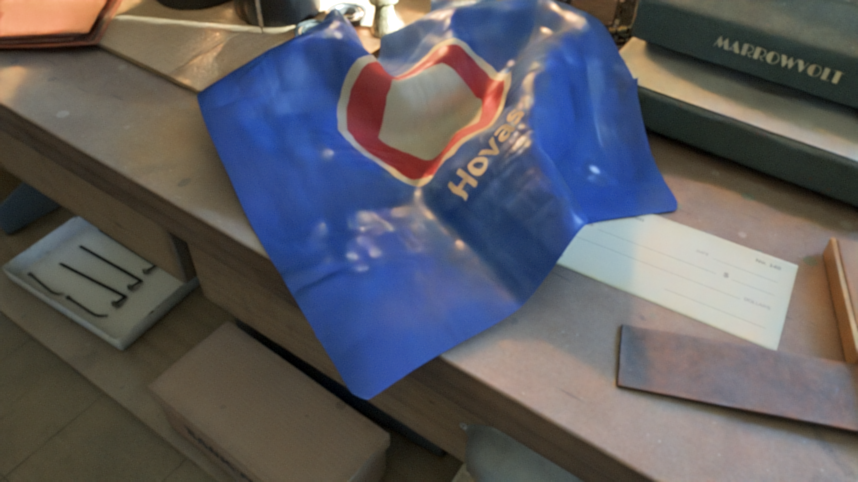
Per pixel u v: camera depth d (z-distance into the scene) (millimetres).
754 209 430
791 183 448
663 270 391
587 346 352
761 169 443
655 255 399
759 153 437
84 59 538
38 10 553
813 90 435
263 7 556
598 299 375
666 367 340
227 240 409
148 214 458
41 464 1208
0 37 529
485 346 351
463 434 430
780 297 378
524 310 368
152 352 1140
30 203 1318
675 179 449
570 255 397
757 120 433
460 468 913
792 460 310
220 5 596
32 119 481
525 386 335
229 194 429
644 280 385
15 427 1258
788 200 436
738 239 410
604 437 316
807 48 423
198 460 1007
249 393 961
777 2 435
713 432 319
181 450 1017
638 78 466
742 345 348
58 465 1208
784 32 428
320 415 939
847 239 412
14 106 491
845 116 439
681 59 484
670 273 389
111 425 1265
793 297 379
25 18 545
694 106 446
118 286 1238
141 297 1221
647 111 465
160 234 525
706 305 373
